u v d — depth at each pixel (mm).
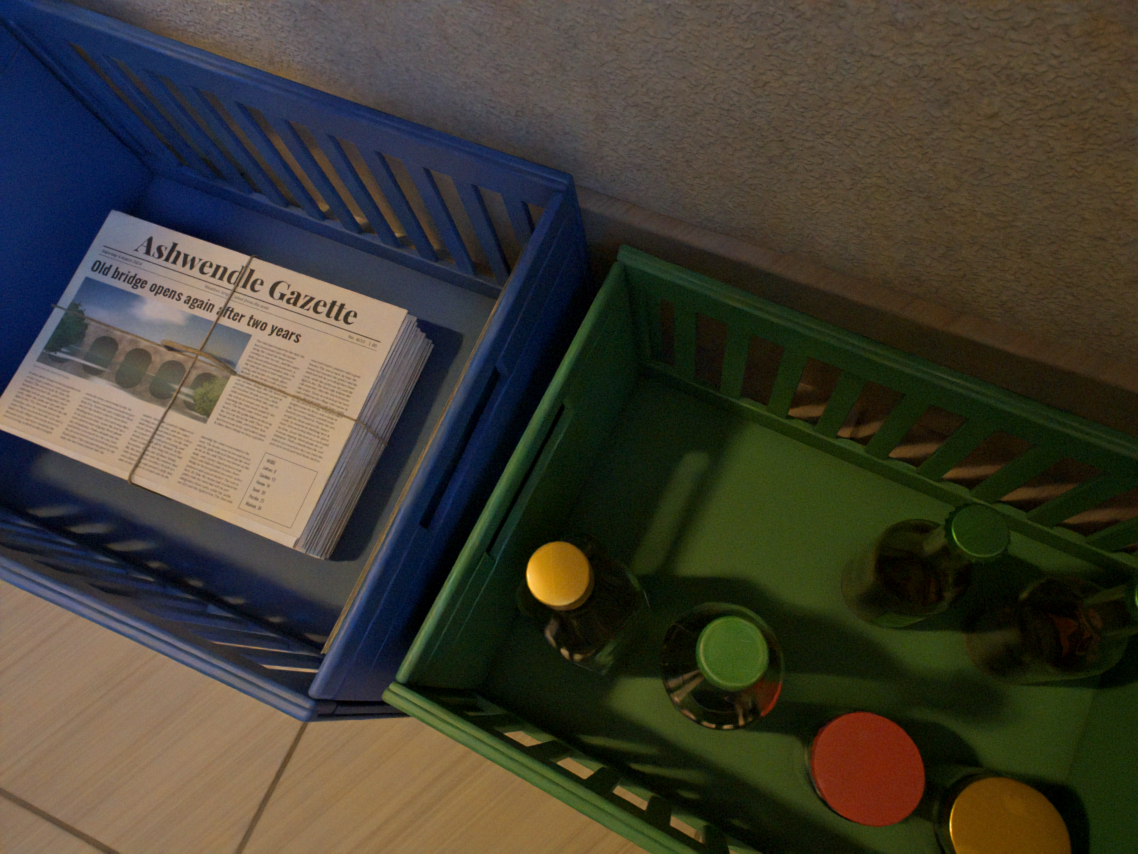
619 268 580
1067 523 714
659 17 458
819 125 480
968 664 682
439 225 711
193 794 735
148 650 773
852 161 495
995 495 659
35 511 808
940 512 715
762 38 440
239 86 629
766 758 680
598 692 707
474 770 713
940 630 691
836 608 704
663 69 492
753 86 474
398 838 706
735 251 621
